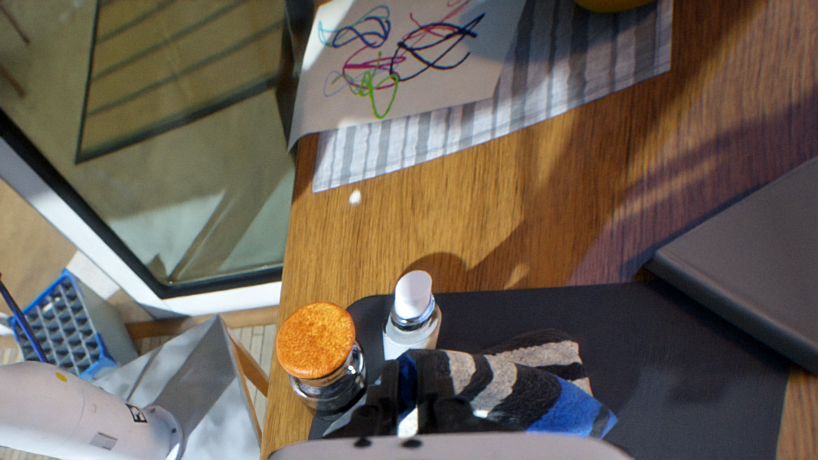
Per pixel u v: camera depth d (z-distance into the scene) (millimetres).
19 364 329
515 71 326
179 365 532
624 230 270
